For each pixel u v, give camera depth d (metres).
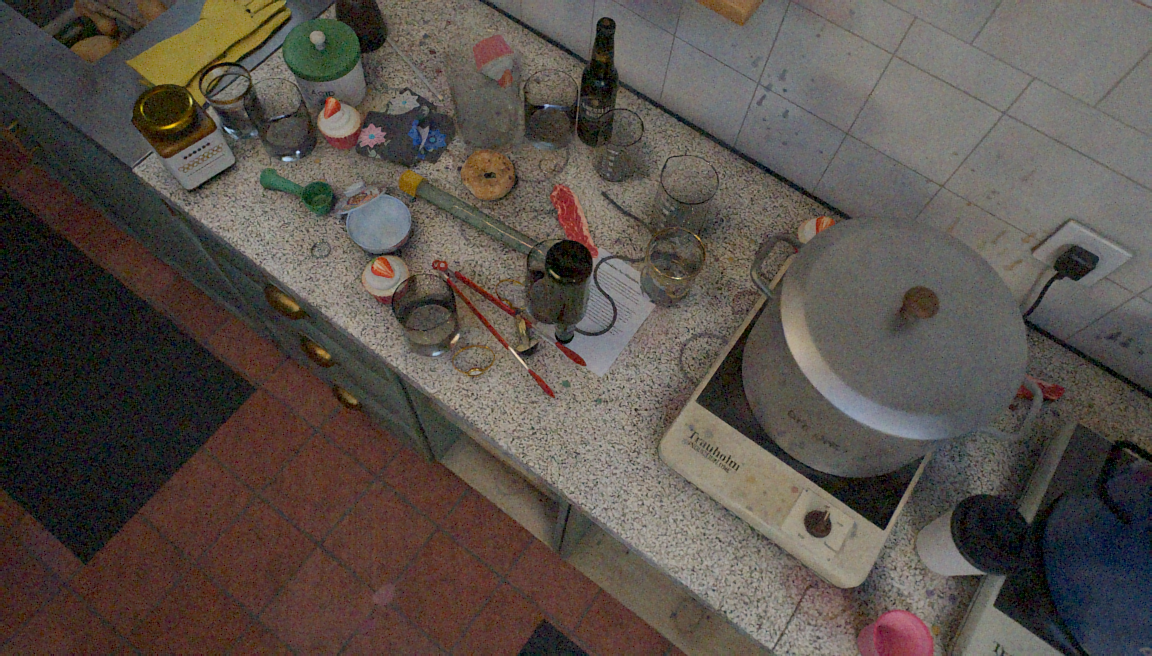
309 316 1.305
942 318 0.837
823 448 0.907
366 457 1.943
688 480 1.003
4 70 1.267
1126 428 1.091
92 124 1.231
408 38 1.335
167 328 2.061
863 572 0.938
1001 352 0.830
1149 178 0.879
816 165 1.179
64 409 1.959
